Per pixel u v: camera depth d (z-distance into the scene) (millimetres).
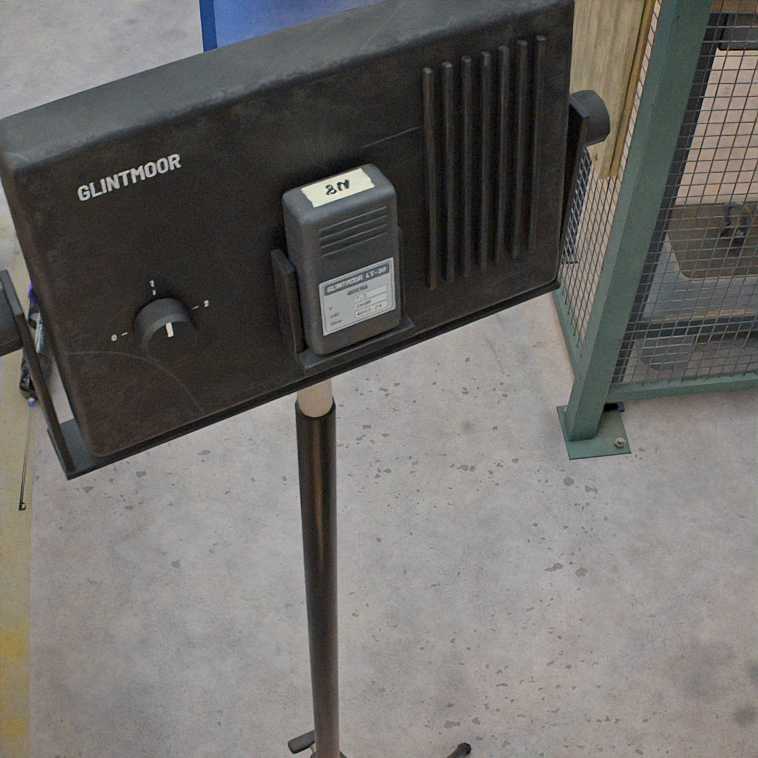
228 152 416
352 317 462
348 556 2110
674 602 2059
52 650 1983
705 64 1645
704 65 1646
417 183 466
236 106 405
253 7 2733
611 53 1694
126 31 2994
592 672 1979
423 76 431
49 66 2909
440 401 2314
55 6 3064
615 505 2179
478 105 455
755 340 2418
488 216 496
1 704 1917
